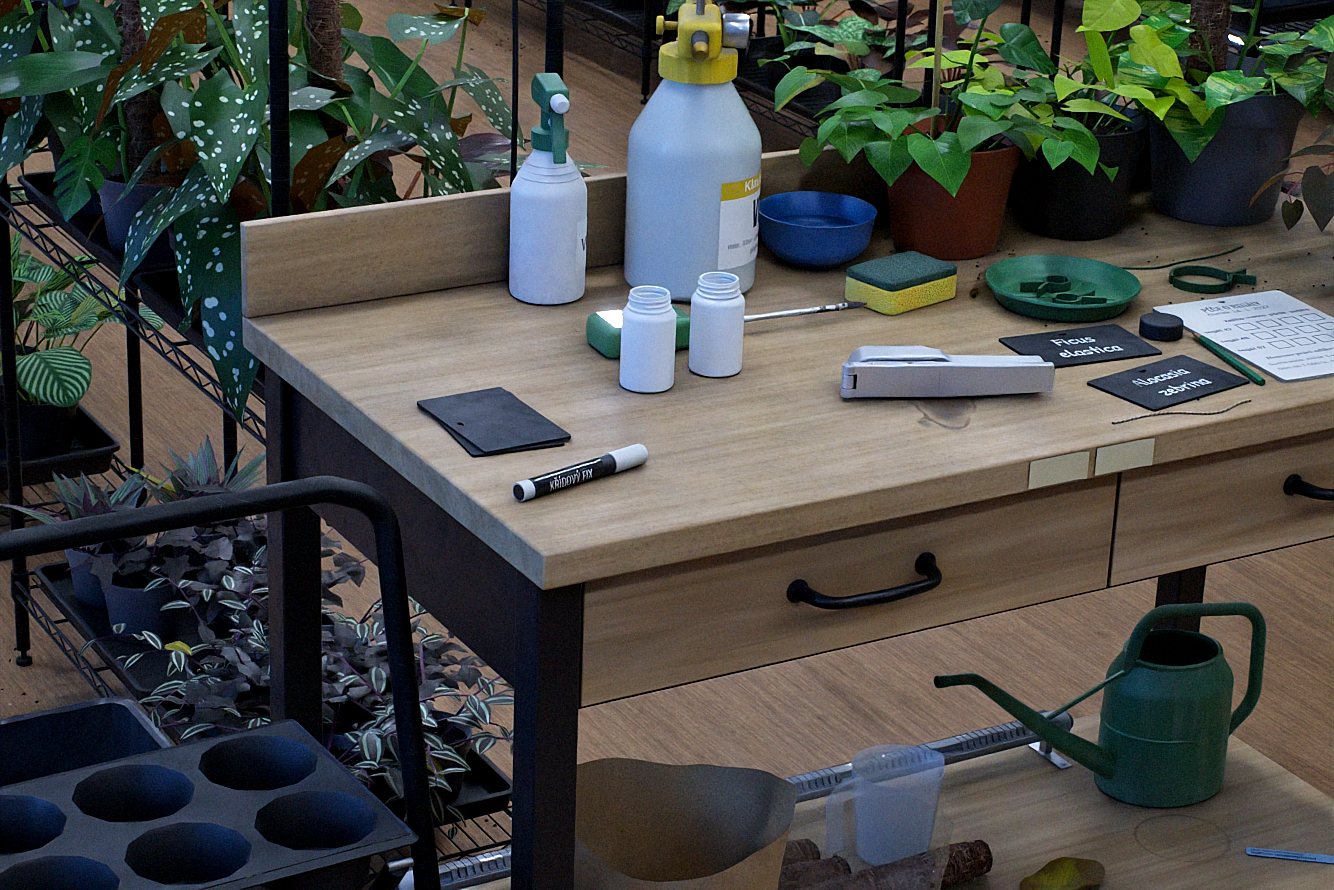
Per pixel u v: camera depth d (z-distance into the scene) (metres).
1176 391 2.608
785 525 2.350
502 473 2.385
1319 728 3.950
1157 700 3.181
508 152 6.354
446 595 2.474
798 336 2.716
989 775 3.286
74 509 3.843
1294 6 4.988
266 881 2.267
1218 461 2.625
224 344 3.060
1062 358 2.679
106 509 3.742
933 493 2.418
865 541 2.448
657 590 2.355
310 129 3.248
